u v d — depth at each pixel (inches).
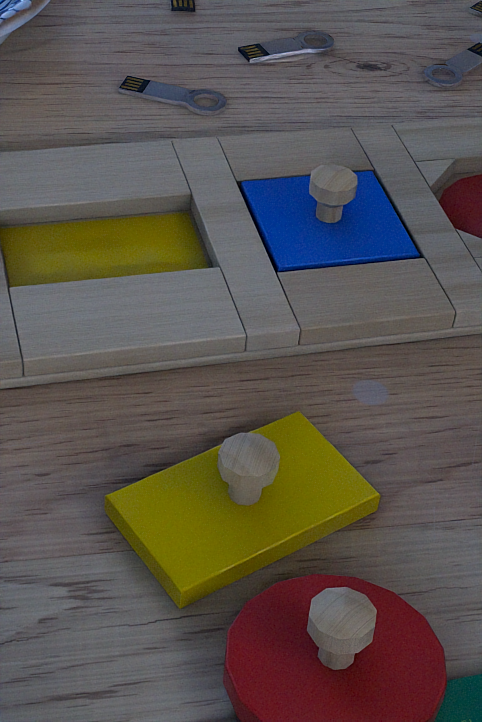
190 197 19.51
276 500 15.27
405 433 16.77
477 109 22.90
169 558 14.51
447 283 18.33
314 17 24.94
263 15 24.83
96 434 16.32
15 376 16.63
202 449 16.27
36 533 15.07
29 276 18.18
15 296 17.37
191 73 23.02
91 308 17.31
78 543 15.01
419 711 13.12
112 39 23.69
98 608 14.36
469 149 20.97
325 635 13.00
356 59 23.87
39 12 24.22
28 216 18.99
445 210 20.18
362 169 20.30
